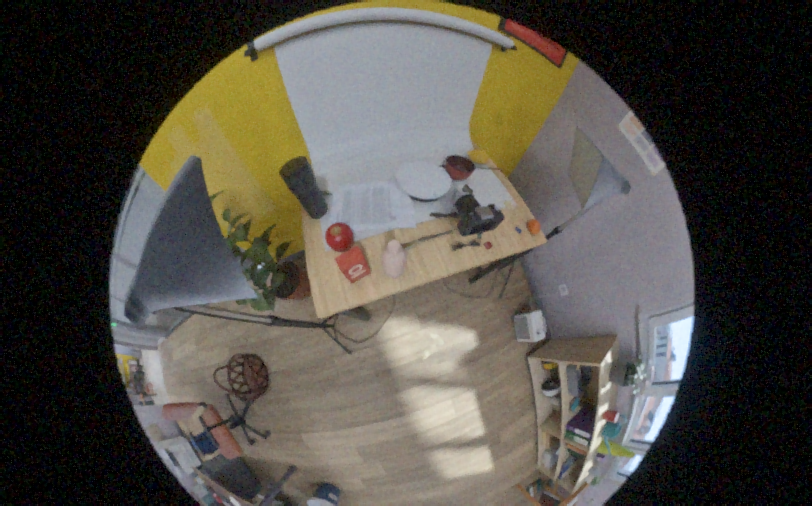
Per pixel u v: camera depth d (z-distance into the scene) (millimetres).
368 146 560
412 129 549
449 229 528
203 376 938
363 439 996
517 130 589
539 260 1121
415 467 943
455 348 1176
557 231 590
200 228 94
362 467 924
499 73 229
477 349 1178
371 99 372
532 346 1192
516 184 1035
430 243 513
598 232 526
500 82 282
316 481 829
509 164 916
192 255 101
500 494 795
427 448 994
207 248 116
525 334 1068
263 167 469
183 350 948
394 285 482
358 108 398
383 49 152
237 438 826
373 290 476
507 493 787
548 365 961
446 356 1162
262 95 167
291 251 1170
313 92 261
